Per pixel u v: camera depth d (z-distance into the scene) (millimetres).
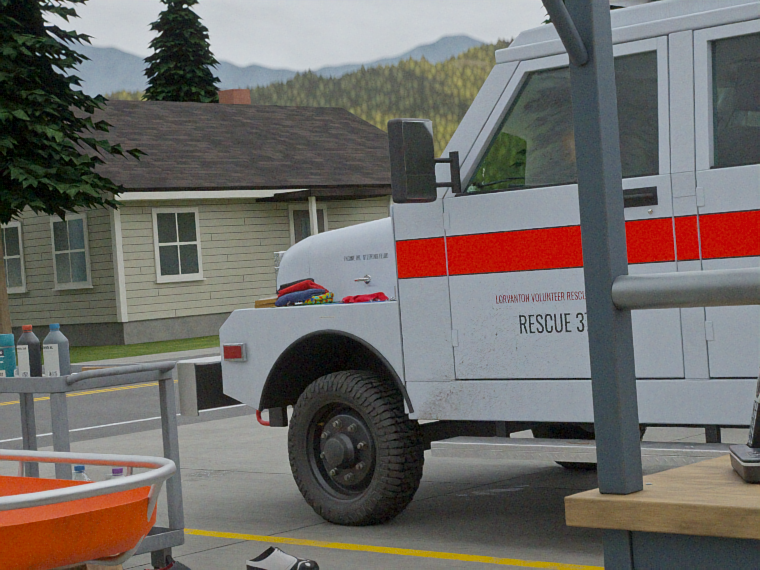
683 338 5891
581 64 1901
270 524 7380
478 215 6523
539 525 6825
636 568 1895
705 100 5802
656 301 1852
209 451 10704
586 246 1911
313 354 7553
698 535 1834
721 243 5758
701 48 5822
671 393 5940
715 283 1794
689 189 5836
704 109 5803
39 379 5828
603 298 1899
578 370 6224
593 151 1896
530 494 7734
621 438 1894
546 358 6328
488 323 6520
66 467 5788
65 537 2811
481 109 6523
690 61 5847
